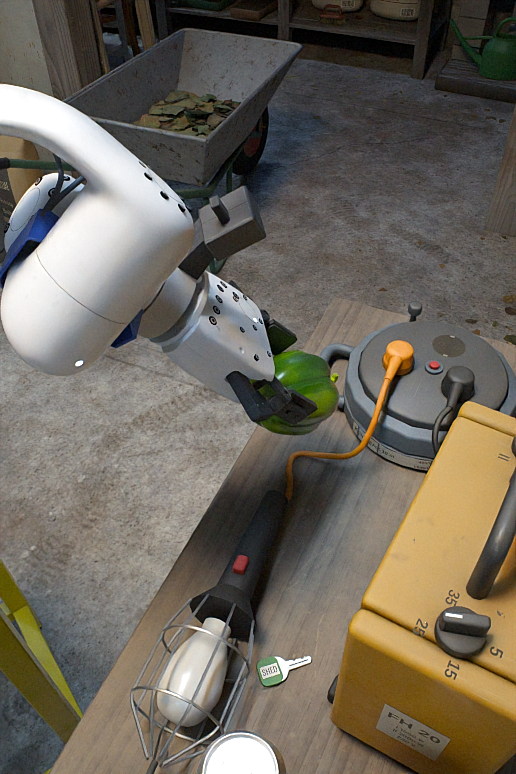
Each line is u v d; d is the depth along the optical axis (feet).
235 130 7.242
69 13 7.128
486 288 7.748
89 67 7.716
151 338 1.806
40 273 1.291
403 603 1.413
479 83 11.262
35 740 4.453
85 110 7.287
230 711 1.872
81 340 1.338
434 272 7.972
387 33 11.862
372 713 1.624
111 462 6.095
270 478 2.544
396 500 2.465
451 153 10.022
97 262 1.258
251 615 1.999
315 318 7.425
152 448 6.199
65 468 6.055
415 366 2.603
